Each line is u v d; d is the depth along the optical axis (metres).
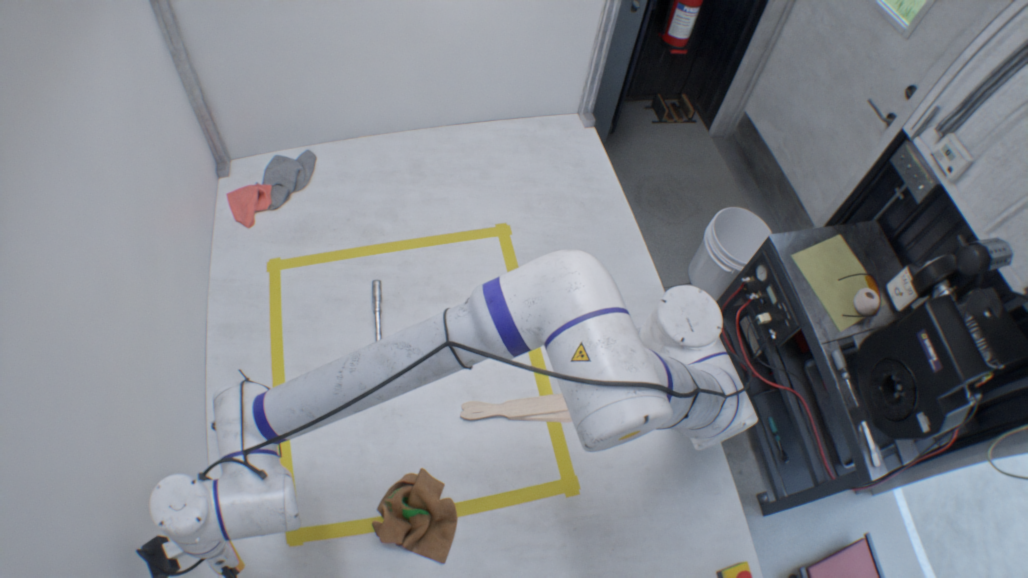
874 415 1.427
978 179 1.396
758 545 1.910
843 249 1.776
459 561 1.145
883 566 1.861
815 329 1.597
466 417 1.302
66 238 0.717
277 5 1.243
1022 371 1.319
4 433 0.528
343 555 1.123
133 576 0.721
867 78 1.875
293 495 0.749
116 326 0.863
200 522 0.666
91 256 0.796
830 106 2.147
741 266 2.185
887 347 1.357
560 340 0.669
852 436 1.442
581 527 1.206
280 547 1.112
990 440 1.358
